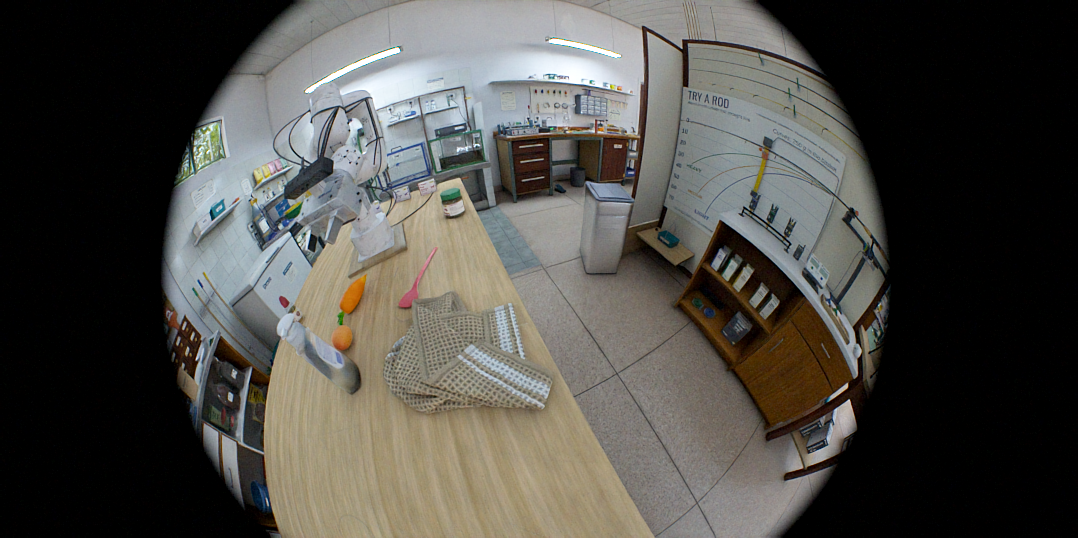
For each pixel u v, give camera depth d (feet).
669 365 3.343
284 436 0.428
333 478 0.394
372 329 1.111
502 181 9.643
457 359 0.856
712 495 1.166
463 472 0.577
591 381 3.386
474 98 6.683
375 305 1.262
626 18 3.975
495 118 7.668
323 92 0.533
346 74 3.329
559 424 0.725
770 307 1.965
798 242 1.562
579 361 3.701
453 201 1.997
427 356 0.879
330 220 0.758
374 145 1.249
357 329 1.109
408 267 1.545
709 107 2.311
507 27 4.423
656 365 3.402
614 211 4.043
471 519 0.416
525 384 0.802
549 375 0.836
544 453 0.639
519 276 5.486
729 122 2.085
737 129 2.001
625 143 8.567
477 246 1.668
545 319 4.466
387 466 0.543
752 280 2.803
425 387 0.734
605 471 0.549
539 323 4.402
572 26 4.757
